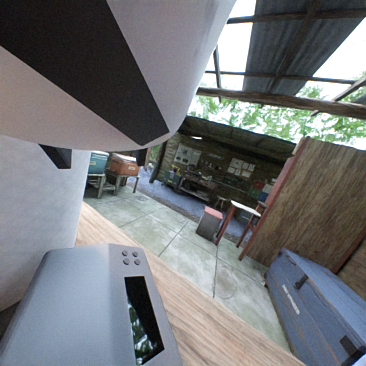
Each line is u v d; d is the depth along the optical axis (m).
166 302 0.123
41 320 0.055
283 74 1.336
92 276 0.081
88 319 0.061
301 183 1.264
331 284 0.865
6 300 0.080
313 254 1.253
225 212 3.754
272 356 0.108
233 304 0.955
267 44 1.104
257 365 0.099
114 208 1.709
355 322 0.580
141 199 2.364
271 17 0.882
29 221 0.076
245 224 3.273
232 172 3.605
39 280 0.069
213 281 1.106
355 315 0.629
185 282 0.153
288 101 1.495
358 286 1.015
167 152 4.531
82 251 0.095
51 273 0.074
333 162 1.150
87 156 0.107
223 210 3.844
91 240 0.163
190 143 4.130
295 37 0.907
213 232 1.742
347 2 0.696
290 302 0.906
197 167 4.089
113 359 0.052
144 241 1.295
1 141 0.055
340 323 0.589
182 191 4.311
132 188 2.800
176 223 1.935
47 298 0.063
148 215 1.866
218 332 0.113
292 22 0.889
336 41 0.898
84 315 0.062
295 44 0.944
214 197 3.909
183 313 0.119
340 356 0.535
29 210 0.074
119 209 1.731
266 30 0.998
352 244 1.122
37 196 0.075
